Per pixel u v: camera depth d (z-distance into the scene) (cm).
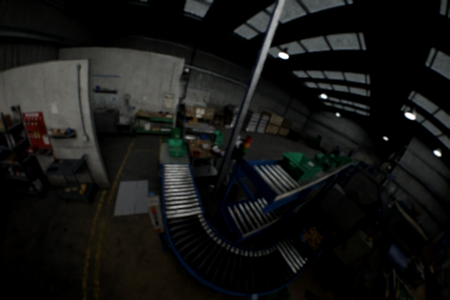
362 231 109.9
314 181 143.4
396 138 576.8
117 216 149.8
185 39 545.7
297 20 275.8
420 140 236.2
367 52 225.1
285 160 141.3
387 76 246.1
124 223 146.7
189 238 124.5
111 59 242.4
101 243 102.5
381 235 84.2
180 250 107.7
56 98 70.6
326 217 175.2
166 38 496.7
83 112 106.1
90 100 108.1
